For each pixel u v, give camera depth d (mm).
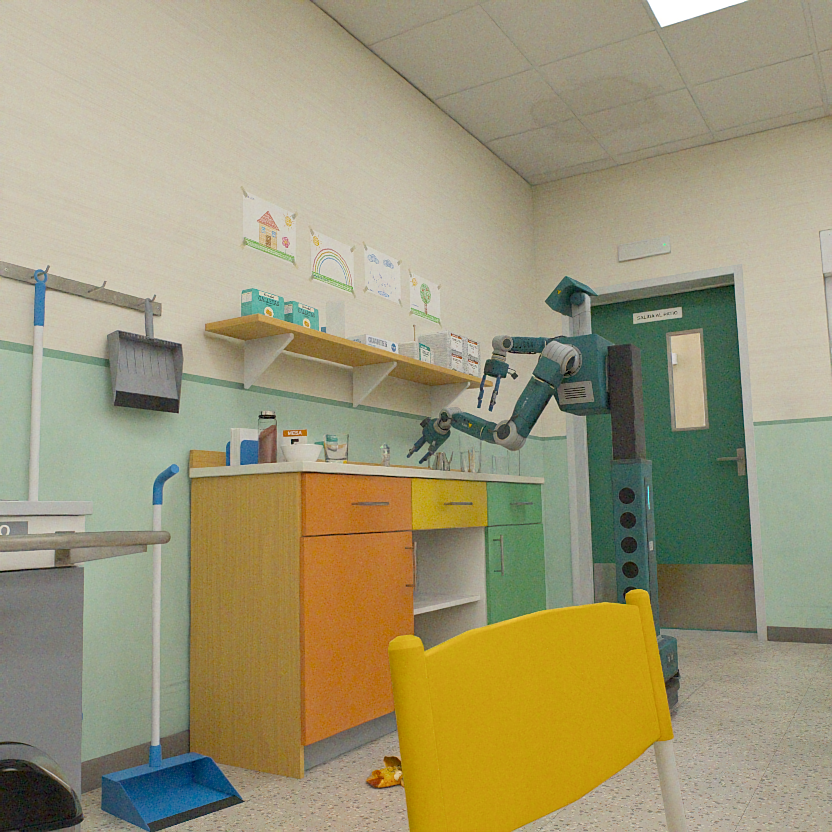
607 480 5169
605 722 736
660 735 811
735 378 4818
